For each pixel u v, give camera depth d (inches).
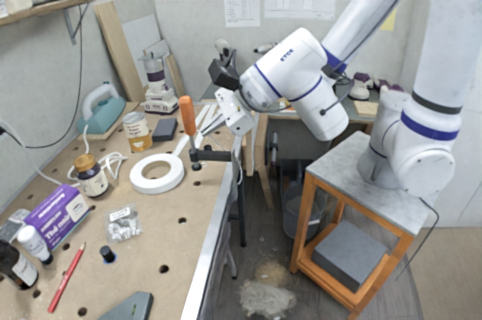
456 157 44.40
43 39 29.36
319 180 35.83
